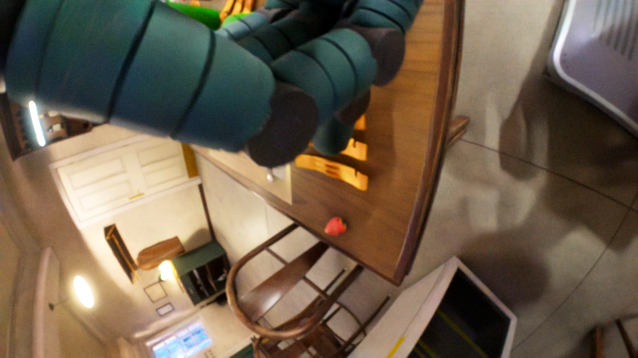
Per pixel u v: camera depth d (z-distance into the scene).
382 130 0.232
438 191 0.943
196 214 3.757
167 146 3.029
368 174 0.263
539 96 0.549
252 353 3.793
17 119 1.341
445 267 0.920
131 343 3.297
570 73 0.314
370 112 0.234
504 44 0.574
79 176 2.178
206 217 3.915
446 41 0.157
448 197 0.916
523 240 0.710
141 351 3.291
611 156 0.401
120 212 2.733
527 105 0.589
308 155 0.326
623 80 0.215
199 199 3.712
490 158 0.743
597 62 0.254
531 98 0.572
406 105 0.204
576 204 0.529
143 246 3.158
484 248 0.846
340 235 0.332
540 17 0.448
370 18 0.078
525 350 0.741
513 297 0.775
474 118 0.744
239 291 4.448
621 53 0.196
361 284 1.519
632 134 0.282
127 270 2.939
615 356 0.333
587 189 0.490
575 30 0.267
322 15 0.096
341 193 0.304
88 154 2.190
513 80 0.598
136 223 2.980
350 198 0.295
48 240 1.945
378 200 0.264
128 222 2.876
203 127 0.052
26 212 1.646
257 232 2.517
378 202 0.265
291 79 0.068
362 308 1.602
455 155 0.843
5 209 1.360
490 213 0.795
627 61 0.190
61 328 1.721
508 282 0.785
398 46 0.085
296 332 0.576
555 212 0.596
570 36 0.282
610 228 0.430
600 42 0.230
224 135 0.057
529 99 0.578
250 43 0.089
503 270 0.796
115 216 2.697
